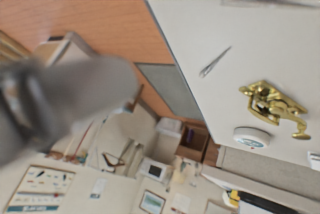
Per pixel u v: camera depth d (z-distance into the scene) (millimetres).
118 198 2843
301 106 178
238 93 203
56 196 1825
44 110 51
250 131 274
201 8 121
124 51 1785
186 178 3105
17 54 2863
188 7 124
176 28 147
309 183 462
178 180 2903
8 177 1475
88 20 1528
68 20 1637
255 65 152
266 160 527
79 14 1496
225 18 122
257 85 170
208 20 128
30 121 55
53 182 1818
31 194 1641
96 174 2351
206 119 320
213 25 131
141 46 1600
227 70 173
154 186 3266
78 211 2179
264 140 267
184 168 3200
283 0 98
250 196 548
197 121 2963
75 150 2014
